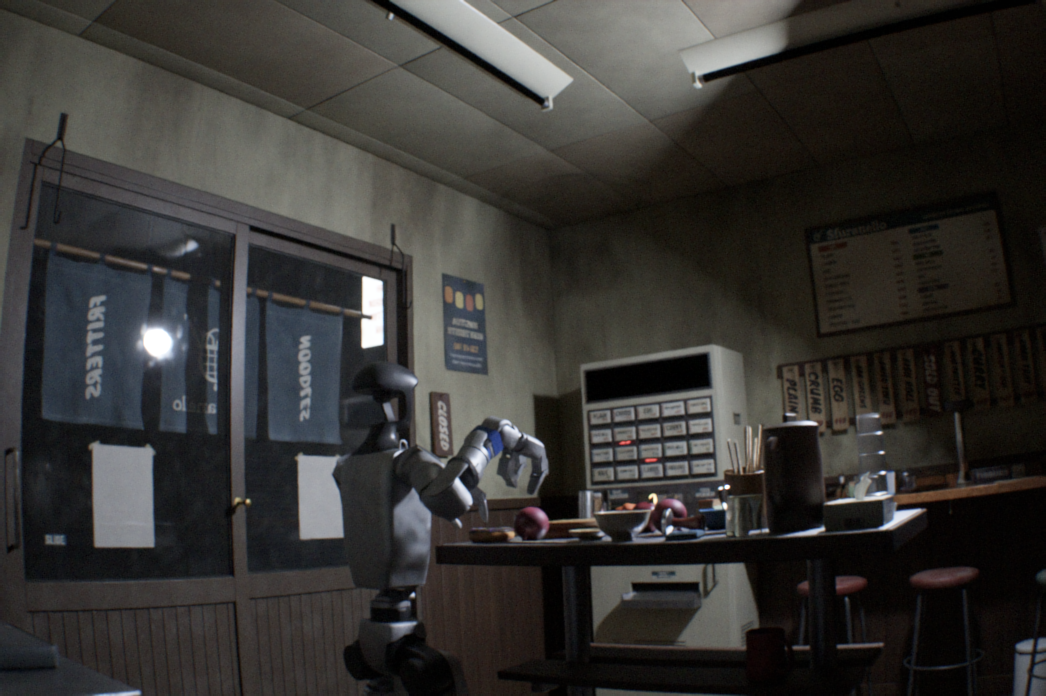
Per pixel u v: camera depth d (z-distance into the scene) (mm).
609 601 3411
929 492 2774
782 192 3633
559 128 3116
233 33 2283
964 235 3114
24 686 706
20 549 1820
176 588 2228
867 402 3255
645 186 3755
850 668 1461
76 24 2079
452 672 1546
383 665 1585
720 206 3802
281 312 2999
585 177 3625
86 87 2168
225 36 2293
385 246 3249
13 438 1868
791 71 2684
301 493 2795
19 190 1955
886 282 3291
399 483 1623
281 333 2836
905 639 3010
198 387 2626
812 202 3544
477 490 1869
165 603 2183
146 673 2076
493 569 3503
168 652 2157
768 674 1469
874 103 2910
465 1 2240
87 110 2168
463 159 3368
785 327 3542
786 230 3599
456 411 3468
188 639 2231
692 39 2484
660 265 3940
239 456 2525
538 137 3189
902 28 2218
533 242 4192
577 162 3452
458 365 3521
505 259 3955
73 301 2265
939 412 3062
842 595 2925
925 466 3081
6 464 1835
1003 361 2943
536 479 1658
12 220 1930
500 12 2308
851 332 3353
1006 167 3042
